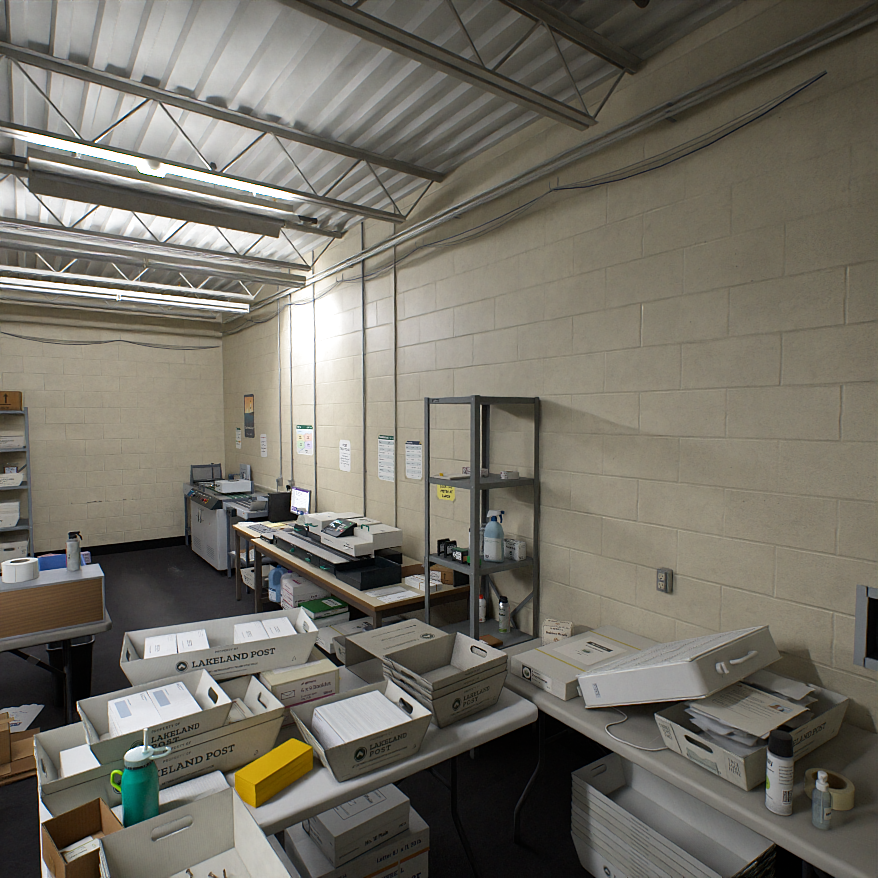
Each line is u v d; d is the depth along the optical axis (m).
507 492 3.433
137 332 7.580
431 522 4.091
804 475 2.118
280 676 2.015
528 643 2.721
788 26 2.112
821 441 2.069
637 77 2.628
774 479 2.204
